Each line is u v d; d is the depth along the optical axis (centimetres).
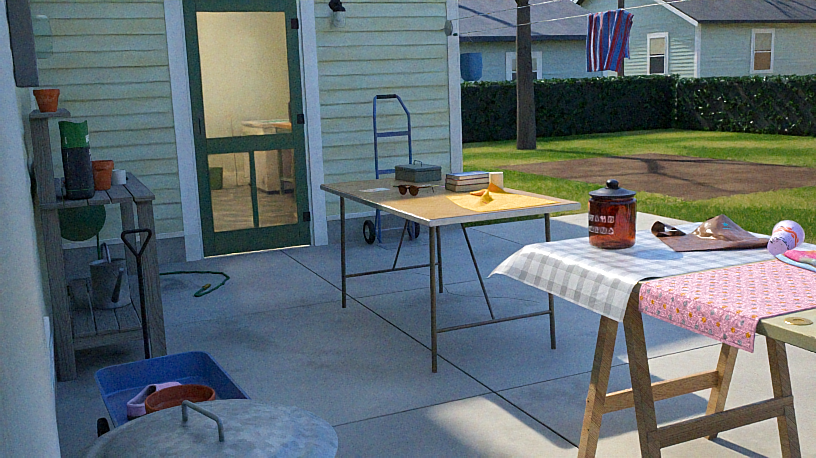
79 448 304.4
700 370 359.3
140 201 377.7
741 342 185.5
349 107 667.2
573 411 320.9
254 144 641.0
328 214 673.0
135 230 292.1
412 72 685.5
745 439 290.5
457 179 418.8
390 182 470.0
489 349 398.5
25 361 60.7
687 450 283.9
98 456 142.8
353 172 677.5
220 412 154.1
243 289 536.0
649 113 1848.1
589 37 500.9
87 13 576.6
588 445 265.5
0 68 57.9
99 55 584.5
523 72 1433.7
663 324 427.0
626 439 294.4
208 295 523.9
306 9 639.5
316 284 541.9
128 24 589.1
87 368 393.2
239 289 536.4
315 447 143.6
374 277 555.2
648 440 236.3
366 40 664.1
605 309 226.2
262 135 642.2
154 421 152.6
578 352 389.1
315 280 553.1
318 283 544.4
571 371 364.5
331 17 650.0
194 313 482.9
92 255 601.7
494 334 421.6
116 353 414.2
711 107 1729.1
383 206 385.4
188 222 627.0
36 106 572.7
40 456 62.3
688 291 206.0
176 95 609.2
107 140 594.9
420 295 504.0
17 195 59.7
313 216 667.5
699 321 197.3
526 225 727.7
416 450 292.4
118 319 396.5
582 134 1777.4
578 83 1760.3
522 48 1426.4
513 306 471.8
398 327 440.2
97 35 582.2
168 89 607.0
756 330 183.1
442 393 344.8
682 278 219.2
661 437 238.2
